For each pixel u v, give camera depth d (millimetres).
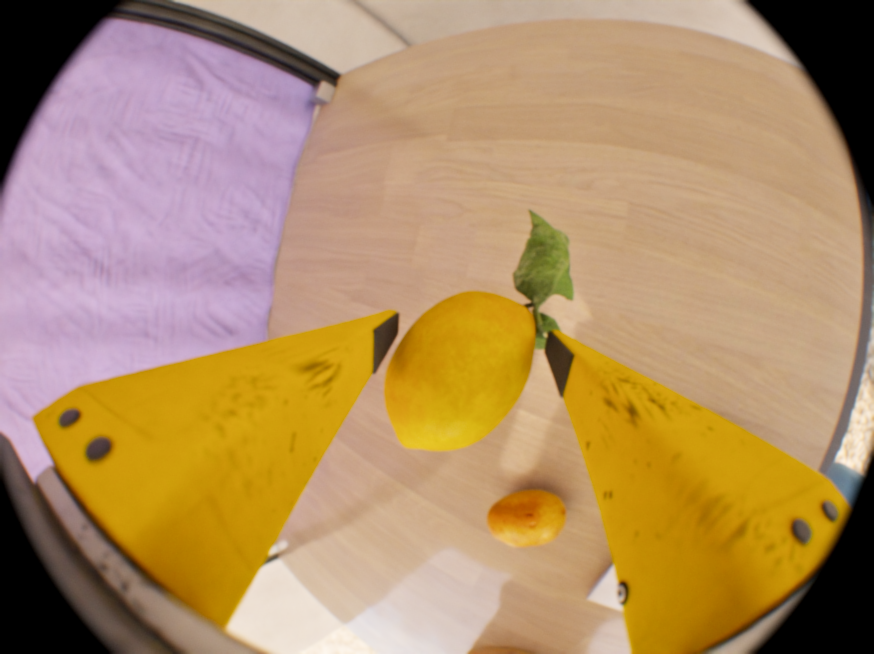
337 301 466
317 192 504
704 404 204
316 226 501
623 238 247
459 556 350
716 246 194
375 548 441
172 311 427
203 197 414
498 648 304
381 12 591
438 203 361
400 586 414
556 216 283
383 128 414
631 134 230
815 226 117
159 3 130
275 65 395
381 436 419
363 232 433
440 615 368
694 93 177
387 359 409
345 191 459
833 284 108
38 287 184
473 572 337
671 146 207
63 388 248
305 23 479
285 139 507
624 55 213
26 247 149
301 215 531
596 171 256
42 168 130
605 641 221
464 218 342
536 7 477
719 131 171
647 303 238
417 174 378
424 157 372
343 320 458
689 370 215
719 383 196
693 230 207
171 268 405
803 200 122
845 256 91
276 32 440
